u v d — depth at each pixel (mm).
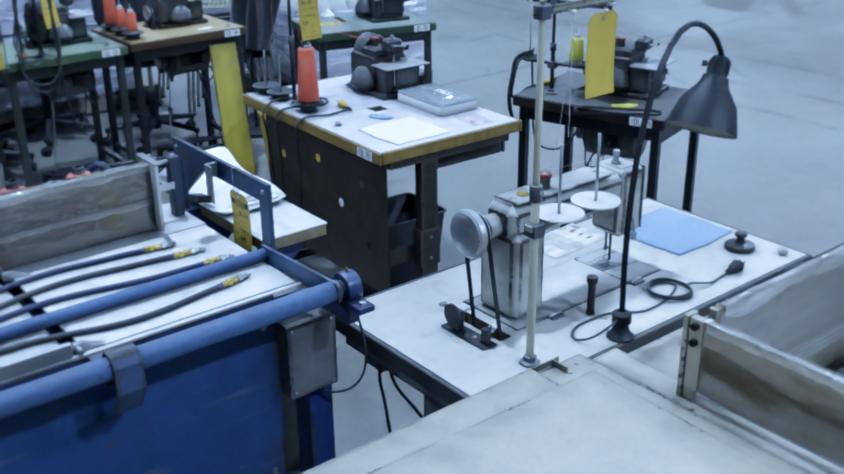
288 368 2012
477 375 2008
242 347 1957
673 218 2735
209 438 1974
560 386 1594
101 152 5319
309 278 1981
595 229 2683
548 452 1433
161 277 2031
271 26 5788
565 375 1697
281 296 2048
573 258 2515
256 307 1823
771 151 5630
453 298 2319
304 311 1874
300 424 2186
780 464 1465
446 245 4484
